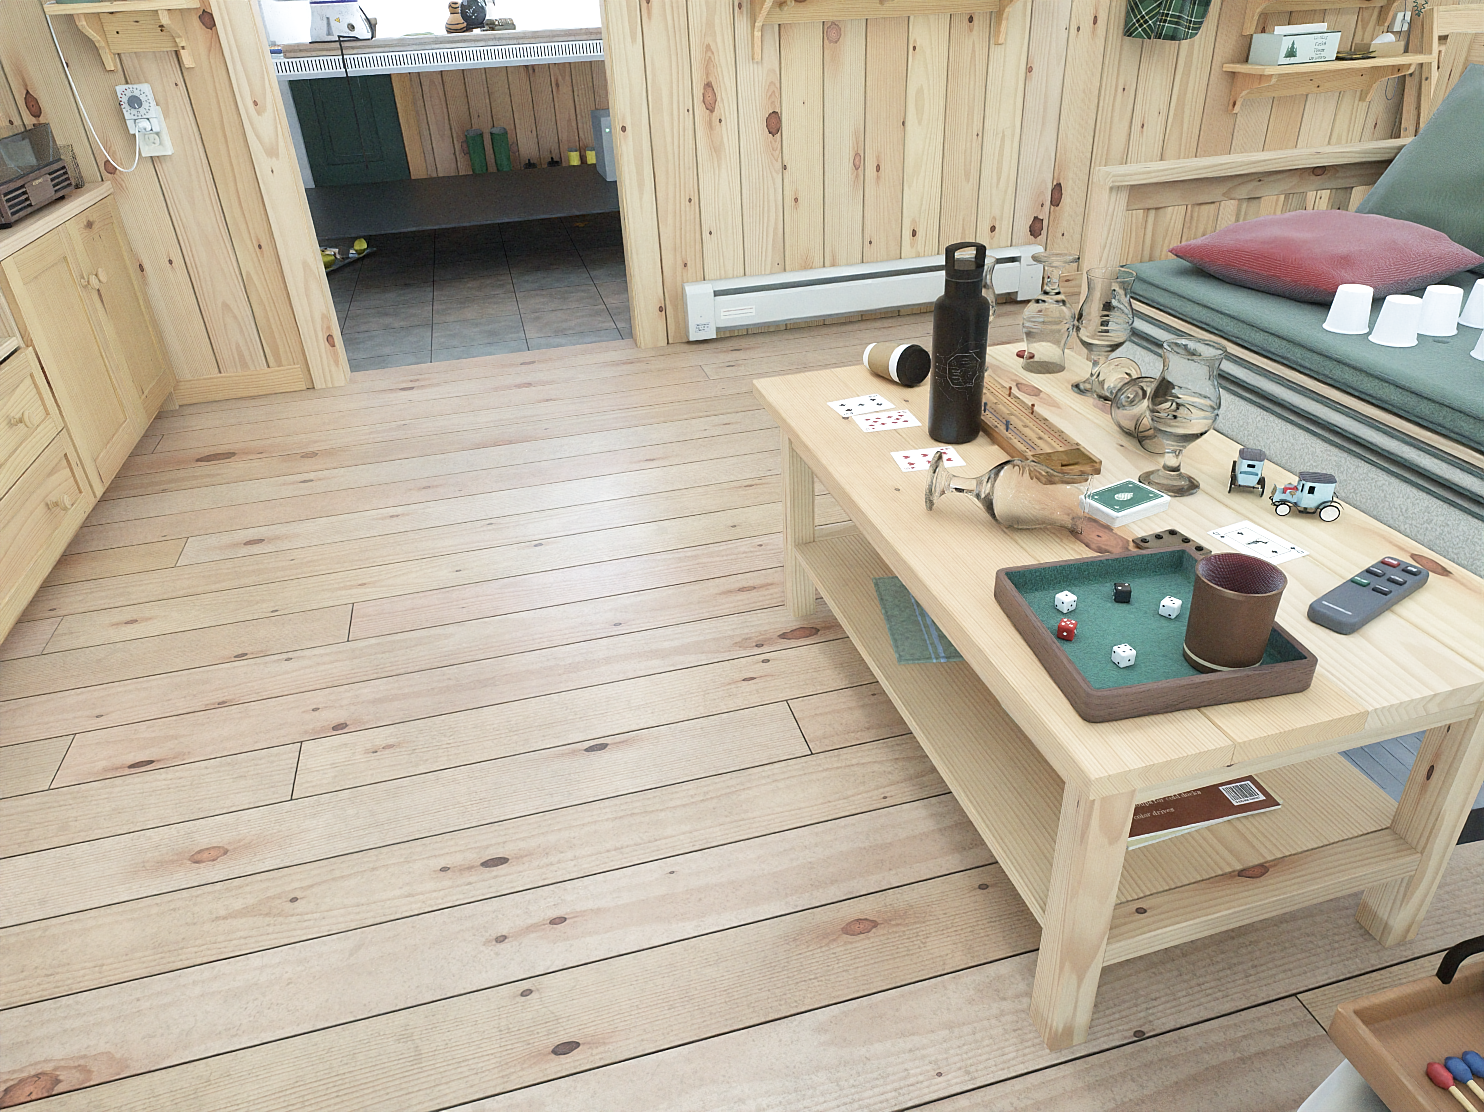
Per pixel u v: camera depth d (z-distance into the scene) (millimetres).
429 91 5145
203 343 2850
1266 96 3310
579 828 1380
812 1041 1090
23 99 2478
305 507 2286
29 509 1905
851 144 3053
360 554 2083
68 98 2500
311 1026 1132
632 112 2836
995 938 1196
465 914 1260
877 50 2942
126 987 1187
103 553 2134
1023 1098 1026
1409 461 1520
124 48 2467
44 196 2231
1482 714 990
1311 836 1118
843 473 1333
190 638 1834
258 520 2239
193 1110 1052
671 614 1836
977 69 3043
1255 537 1139
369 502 2294
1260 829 1130
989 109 3111
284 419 2770
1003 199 3264
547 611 1863
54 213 2216
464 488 2337
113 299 2502
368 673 1716
